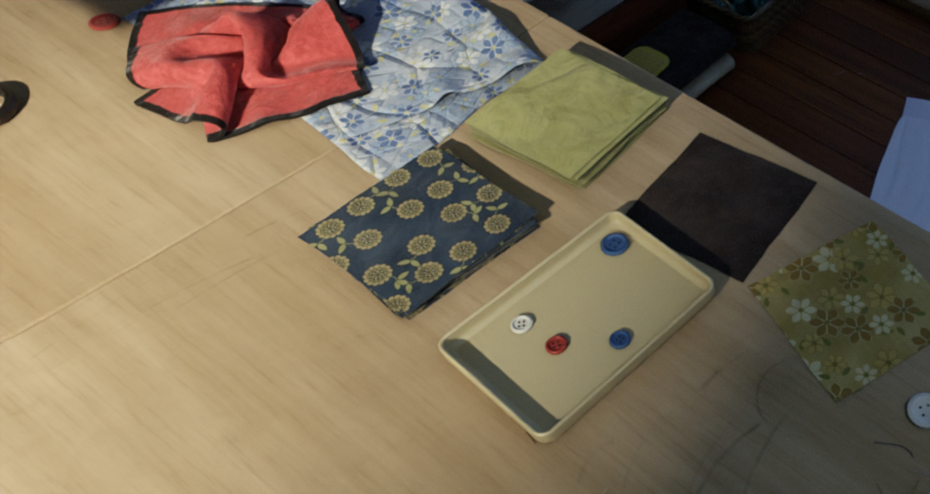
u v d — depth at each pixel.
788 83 2.102
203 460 0.582
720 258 0.690
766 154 0.763
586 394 0.610
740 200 0.728
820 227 0.714
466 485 0.573
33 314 0.647
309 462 0.582
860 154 1.962
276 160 0.742
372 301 0.659
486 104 0.766
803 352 0.639
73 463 0.581
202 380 0.617
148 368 0.622
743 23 2.069
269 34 0.795
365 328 0.644
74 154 0.739
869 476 0.582
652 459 0.586
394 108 0.780
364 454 0.586
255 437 0.592
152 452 0.586
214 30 0.796
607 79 0.791
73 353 0.629
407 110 0.780
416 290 0.650
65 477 0.576
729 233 0.706
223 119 0.746
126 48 0.817
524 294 0.660
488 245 0.677
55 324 0.642
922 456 0.592
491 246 0.677
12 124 0.756
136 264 0.675
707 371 0.628
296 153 0.747
